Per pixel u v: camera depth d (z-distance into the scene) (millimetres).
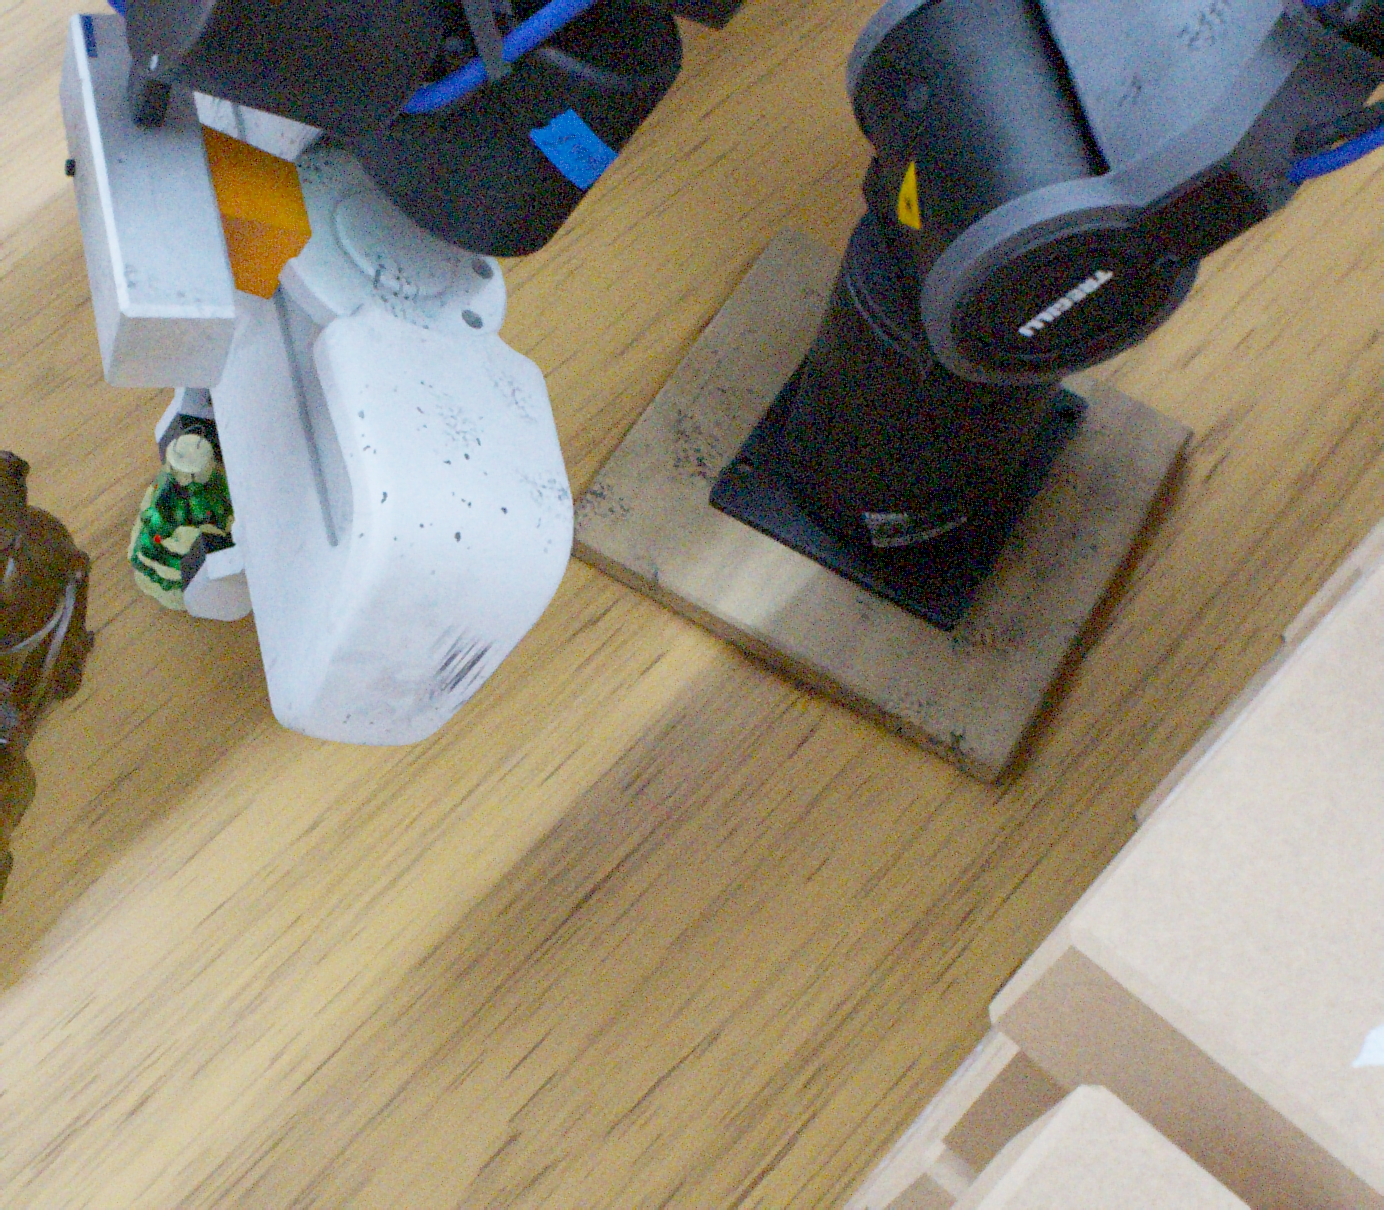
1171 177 448
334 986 536
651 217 664
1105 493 605
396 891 549
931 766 572
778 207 668
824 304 635
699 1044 531
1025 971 286
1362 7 415
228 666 580
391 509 435
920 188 484
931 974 543
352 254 478
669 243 659
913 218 487
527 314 643
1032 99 470
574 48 418
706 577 586
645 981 539
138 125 454
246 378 510
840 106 691
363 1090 523
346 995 535
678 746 573
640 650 587
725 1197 512
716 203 668
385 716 475
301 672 466
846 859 558
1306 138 446
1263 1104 263
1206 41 444
